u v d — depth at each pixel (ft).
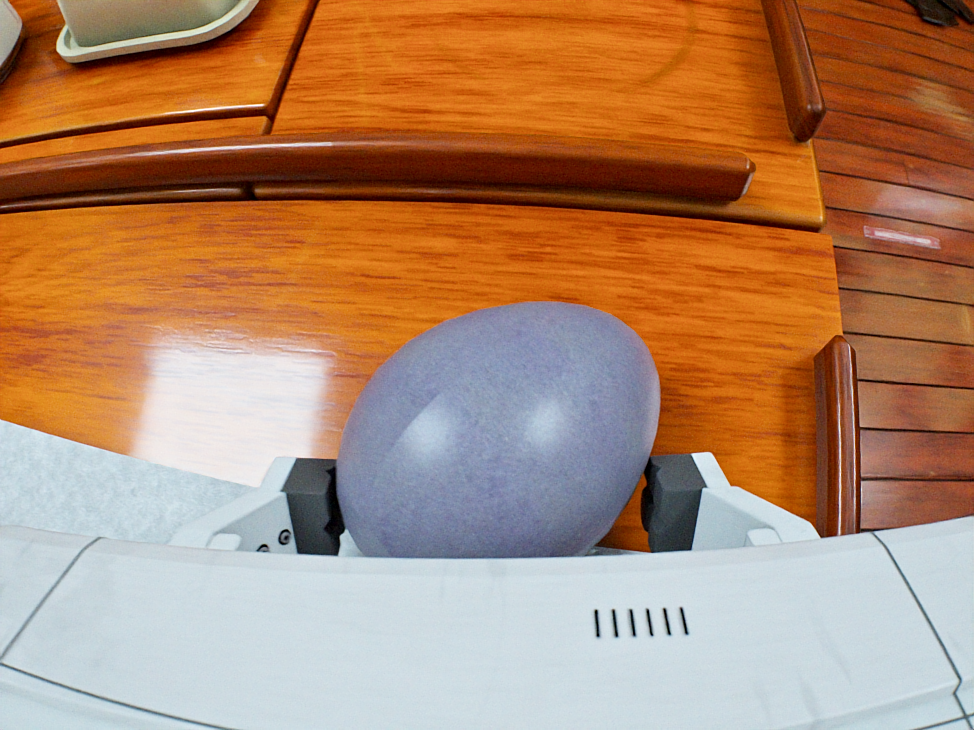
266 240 0.678
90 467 0.599
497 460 0.387
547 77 0.720
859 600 0.273
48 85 0.825
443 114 0.713
